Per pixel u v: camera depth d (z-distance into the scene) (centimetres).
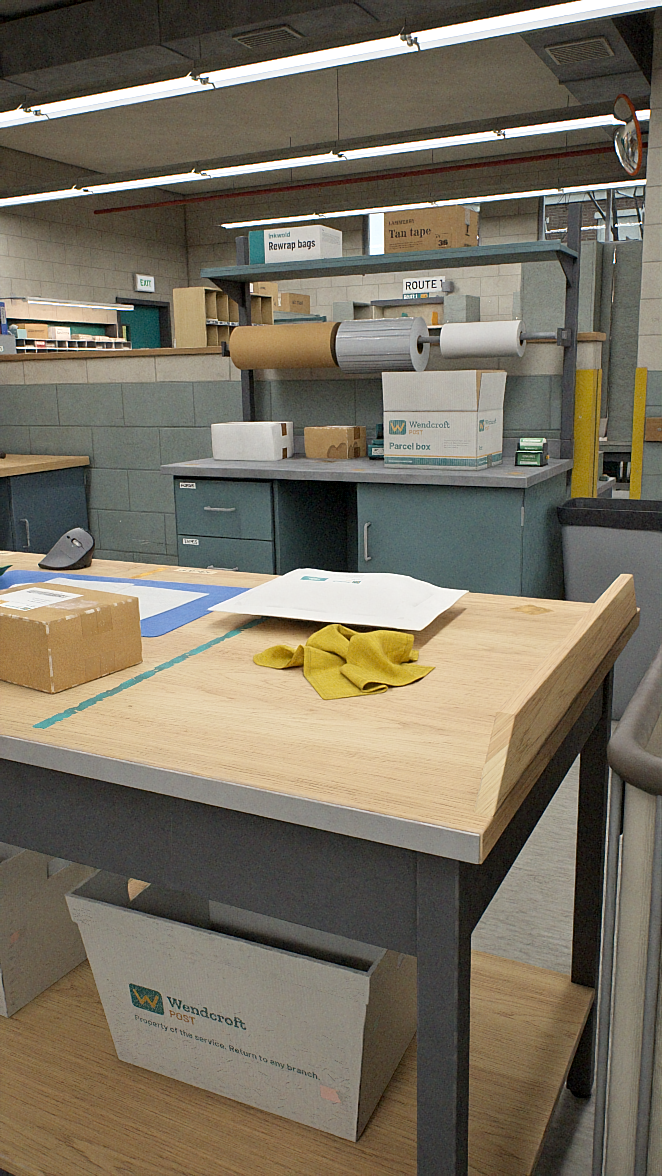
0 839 108.3
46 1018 149.8
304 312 815.5
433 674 114.8
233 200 1114.9
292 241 347.5
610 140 914.9
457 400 304.5
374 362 345.3
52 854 104.8
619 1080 83.2
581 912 152.4
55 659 109.9
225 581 169.2
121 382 432.4
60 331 947.8
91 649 114.0
